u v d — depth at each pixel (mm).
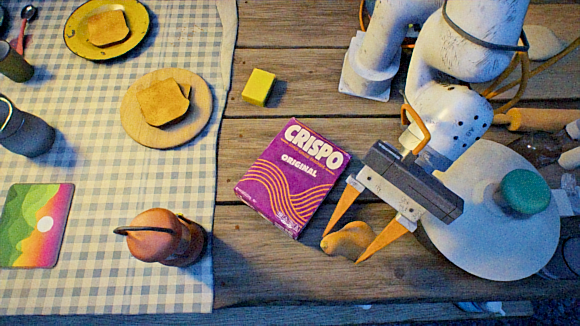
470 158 556
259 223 651
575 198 590
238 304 612
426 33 384
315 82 785
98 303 586
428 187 342
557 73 788
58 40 817
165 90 714
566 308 1284
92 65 789
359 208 667
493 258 496
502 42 317
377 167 364
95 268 610
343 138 728
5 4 860
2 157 691
